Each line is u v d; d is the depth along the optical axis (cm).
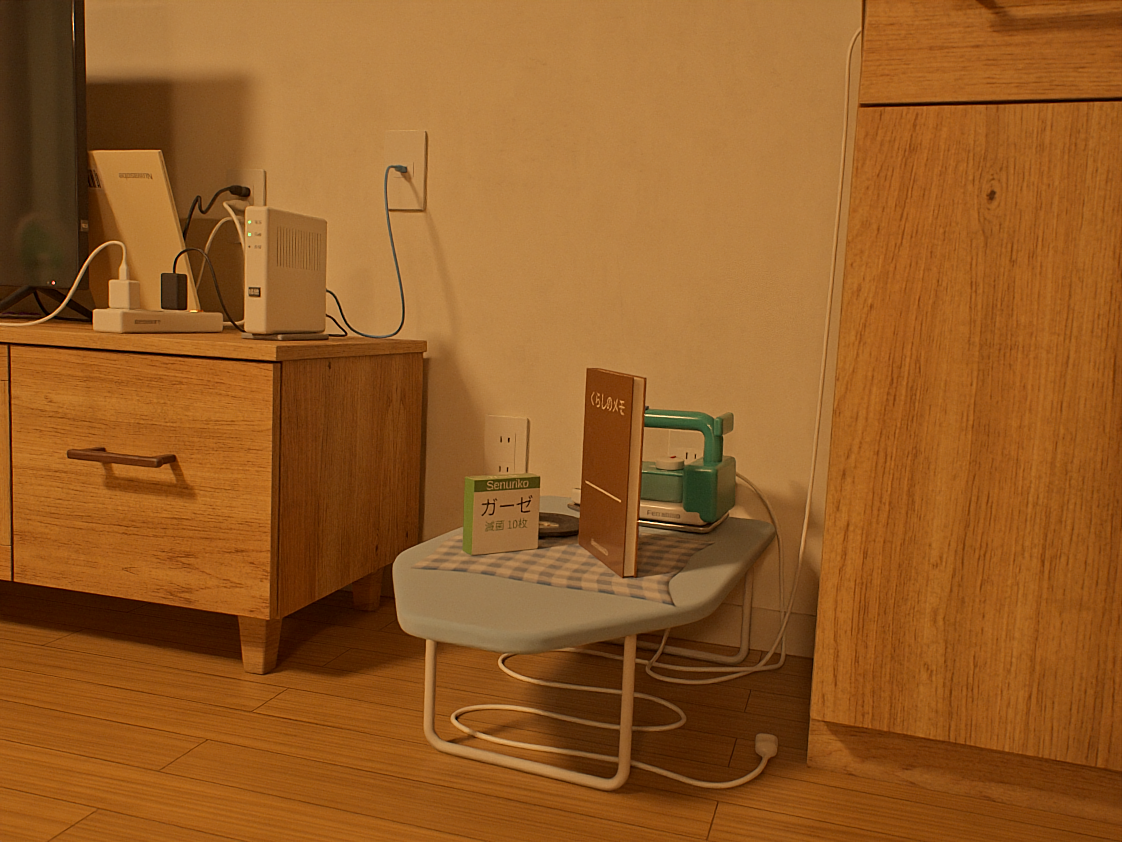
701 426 123.7
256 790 92.9
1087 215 86.1
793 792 97.4
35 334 118.9
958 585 92.1
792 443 135.7
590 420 109.5
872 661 95.1
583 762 101.6
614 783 94.9
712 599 95.3
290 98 153.8
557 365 144.8
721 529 125.3
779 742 108.8
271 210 118.5
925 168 89.6
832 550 95.3
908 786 100.0
